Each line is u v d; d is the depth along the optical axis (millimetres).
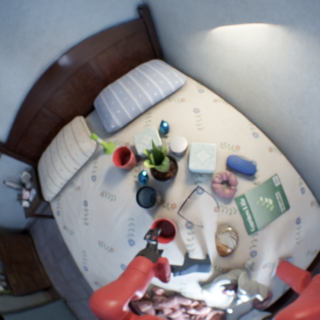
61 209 733
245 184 558
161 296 420
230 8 287
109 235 624
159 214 604
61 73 615
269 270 370
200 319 303
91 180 748
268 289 320
